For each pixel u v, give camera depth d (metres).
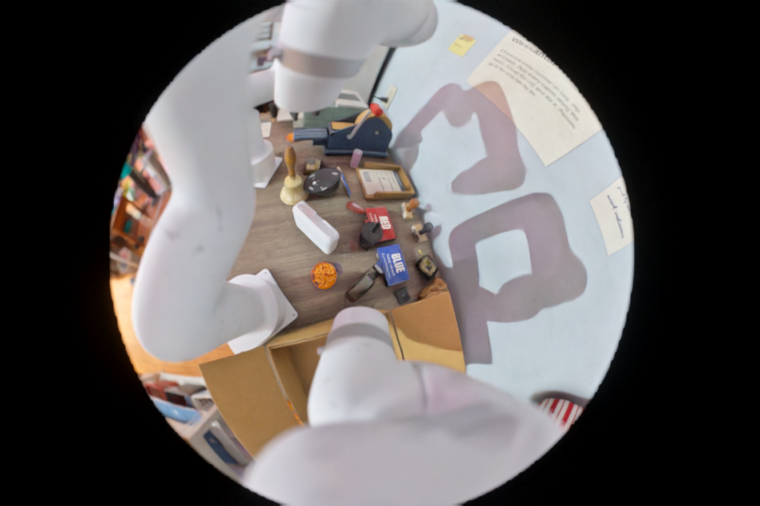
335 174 0.341
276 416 0.116
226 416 0.061
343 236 0.383
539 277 0.191
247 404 0.096
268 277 0.289
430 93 0.295
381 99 0.458
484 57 0.100
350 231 0.393
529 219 0.198
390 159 0.541
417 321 0.234
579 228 0.100
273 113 0.402
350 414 0.058
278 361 0.182
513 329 0.246
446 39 0.125
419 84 0.308
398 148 0.524
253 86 0.124
